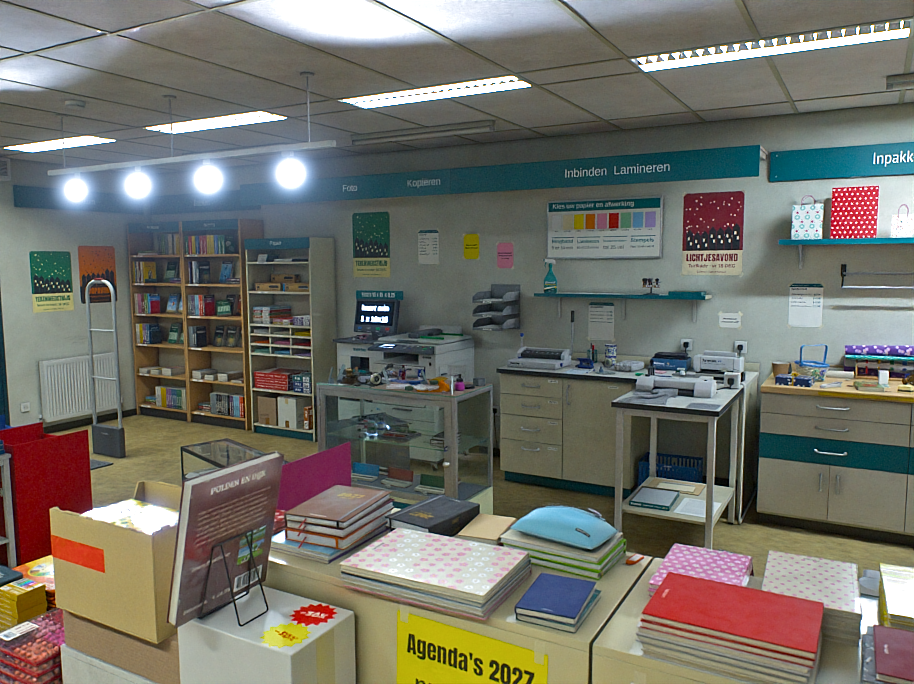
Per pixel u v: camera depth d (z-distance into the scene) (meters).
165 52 3.432
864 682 0.989
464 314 6.363
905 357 4.624
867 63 3.698
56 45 3.312
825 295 4.978
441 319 6.481
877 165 4.741
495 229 6.140
